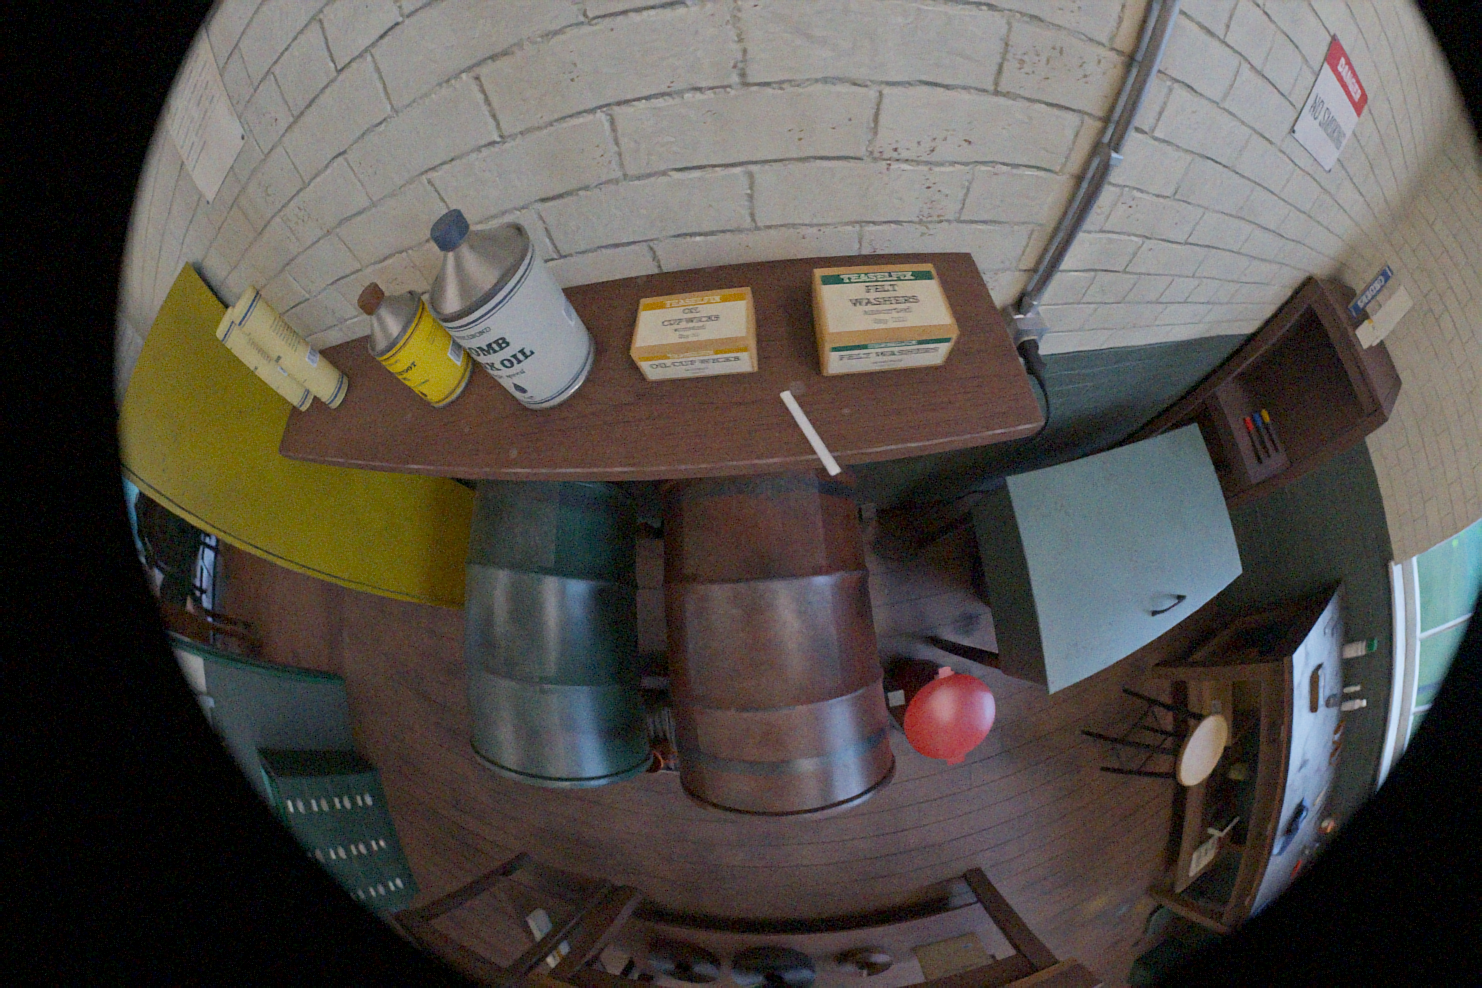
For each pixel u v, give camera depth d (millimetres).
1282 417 787
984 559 929
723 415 318
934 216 385
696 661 556
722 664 539
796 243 401
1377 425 259
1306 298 505
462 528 903
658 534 1072
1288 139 222
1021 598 728
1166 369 831
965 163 331
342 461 258
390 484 636
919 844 800
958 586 1475
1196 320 626
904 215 382
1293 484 885
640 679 688
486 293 205
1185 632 1183
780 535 665
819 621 600
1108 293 521
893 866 734
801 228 385
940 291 327
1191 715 636
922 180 346
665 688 1030
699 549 658
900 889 643
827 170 330
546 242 342
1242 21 129
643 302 324
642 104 251
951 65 248
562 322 287
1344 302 436
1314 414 629
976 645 1328
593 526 742
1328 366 566
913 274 337
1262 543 1015
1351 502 510
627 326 366
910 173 339
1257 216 358
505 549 600
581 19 179
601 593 684
